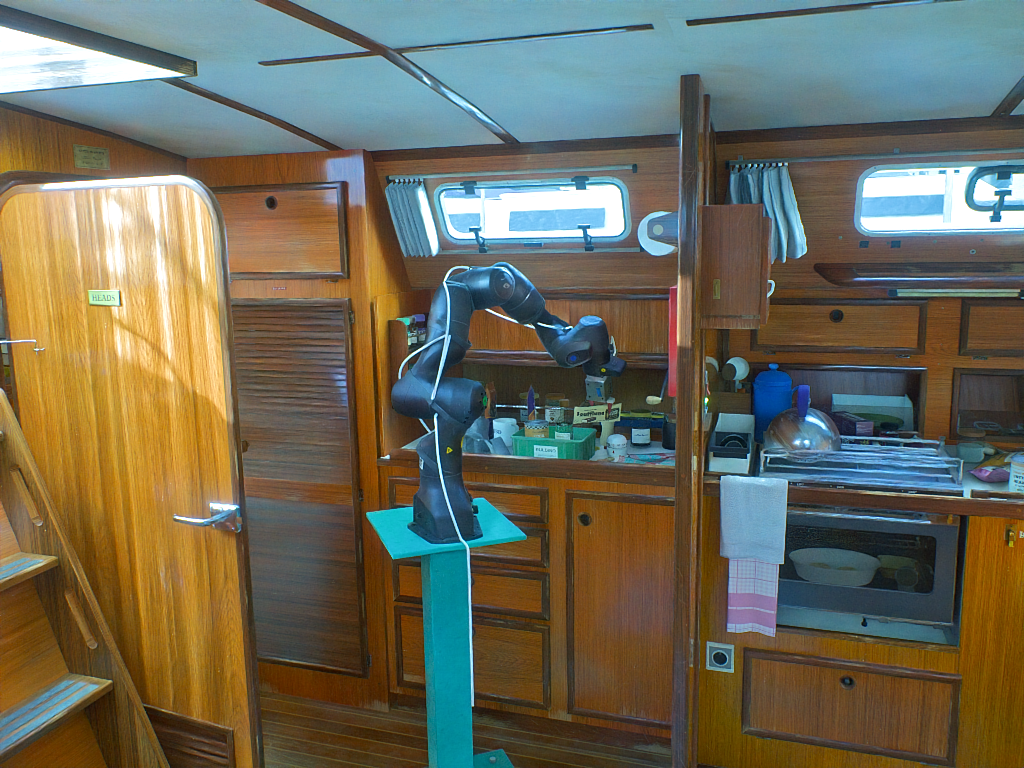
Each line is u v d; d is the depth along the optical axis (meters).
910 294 2.462
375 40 1.592
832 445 2.347
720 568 2.357
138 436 1.999
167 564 2.027
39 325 2.080
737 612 2.280
